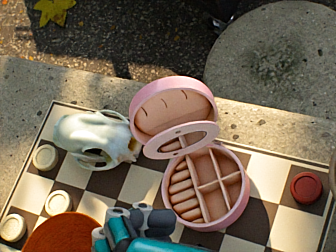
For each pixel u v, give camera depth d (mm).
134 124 667
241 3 1698
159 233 236
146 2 1824
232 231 662
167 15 1774
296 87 1041
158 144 631
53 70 854
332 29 1063
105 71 1768
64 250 710
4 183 799
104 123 713
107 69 1768
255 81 1074
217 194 683
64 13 1921
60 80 840
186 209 672
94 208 735
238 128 712
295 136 683
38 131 815
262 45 1100
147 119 659
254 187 674
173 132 612
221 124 722
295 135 683
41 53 1888
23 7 2004
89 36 1847
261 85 1066
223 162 697
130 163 744
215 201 680
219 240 663
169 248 184
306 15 1094
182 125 605
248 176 682
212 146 681
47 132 809
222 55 1122
